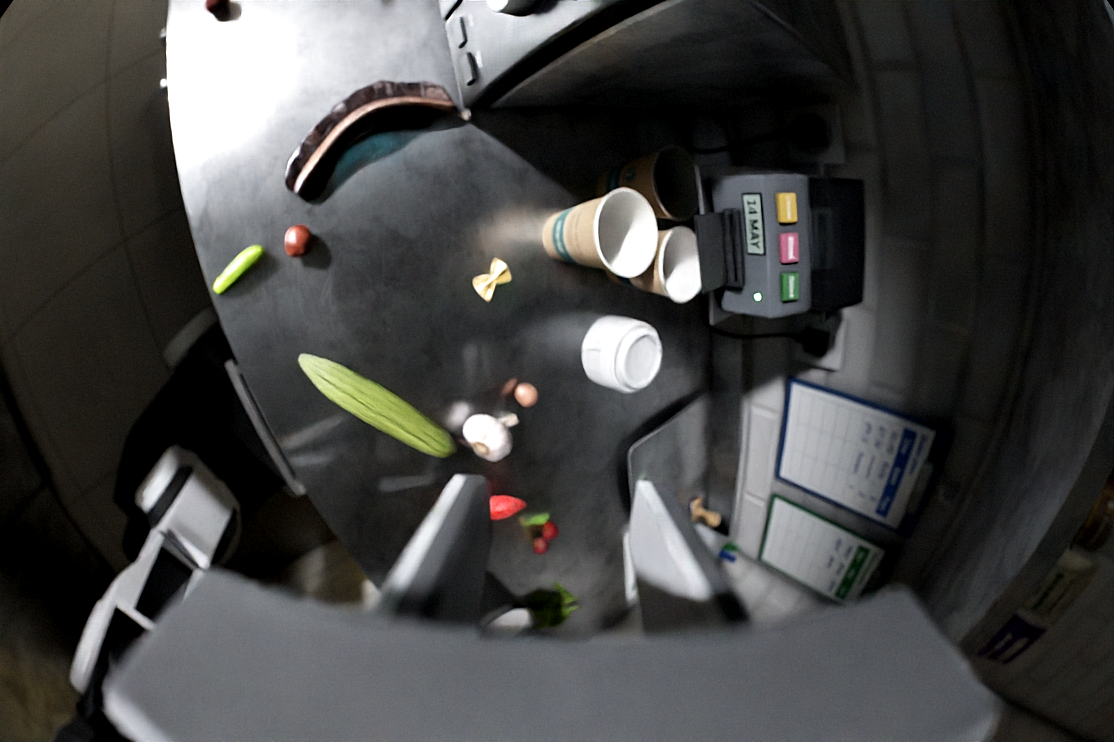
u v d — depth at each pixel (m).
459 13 0.226
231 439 0.805
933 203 0.276
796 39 0.165
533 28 0.186
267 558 1.077
